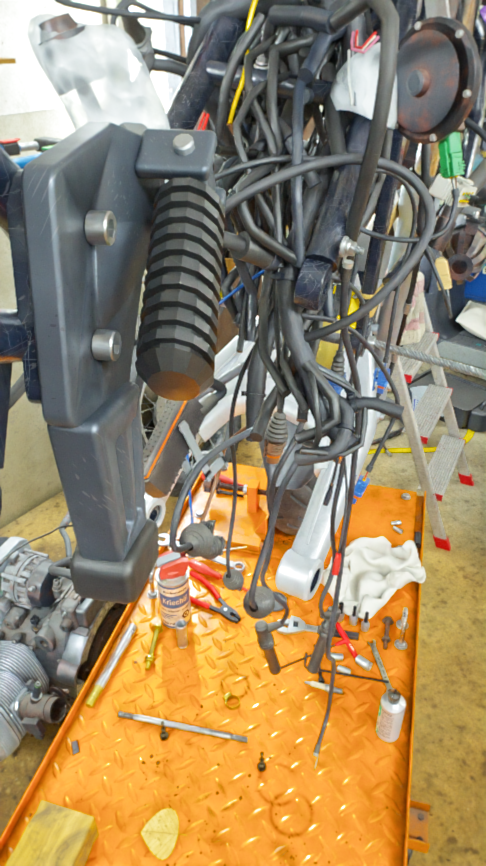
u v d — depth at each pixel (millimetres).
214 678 1233
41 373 228
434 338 2317
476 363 3097
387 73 430
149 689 1212
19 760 1662
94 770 1082
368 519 1608
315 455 521
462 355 3123
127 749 1114
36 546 2337
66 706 1477
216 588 1425
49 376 228
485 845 1485
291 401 1026
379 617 1355
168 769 1083
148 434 2875
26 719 1433
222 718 1162
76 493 268
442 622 2032
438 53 487
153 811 1027
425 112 511
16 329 227
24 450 2383
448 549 2298
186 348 242
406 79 516
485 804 1562
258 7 572
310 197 527
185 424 641
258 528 1552
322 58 518
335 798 1042
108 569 293
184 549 524
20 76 1901
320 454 517
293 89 550
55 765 1090
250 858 968
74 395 234
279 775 1073
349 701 1189
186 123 558
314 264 491
